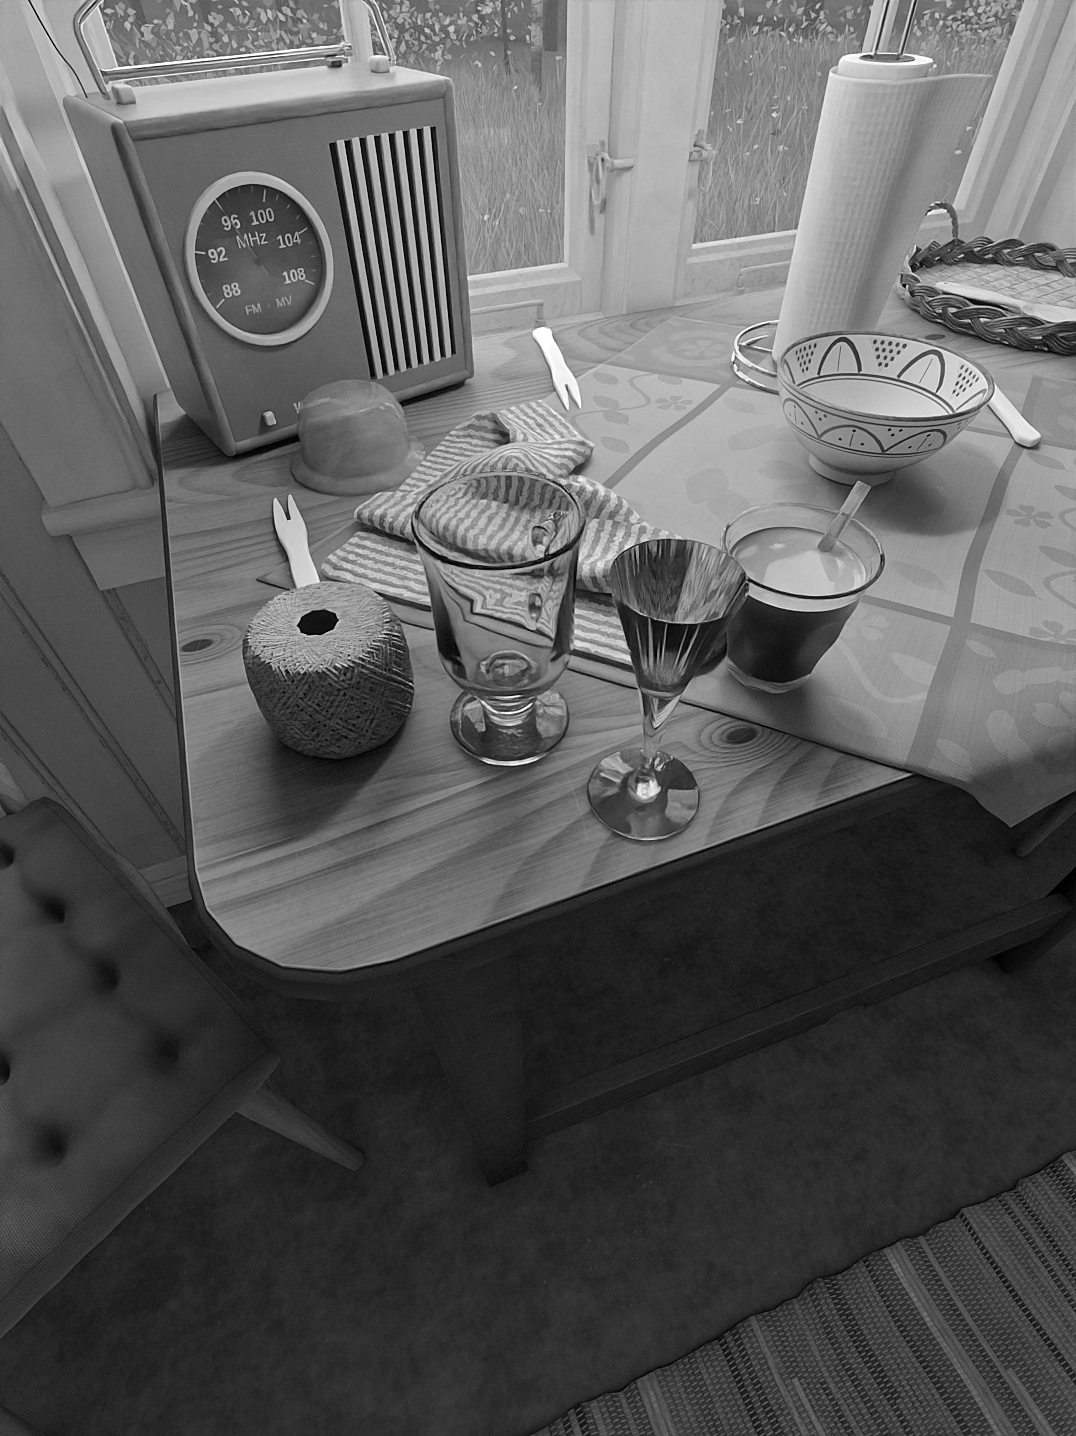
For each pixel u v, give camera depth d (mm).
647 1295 851
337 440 666
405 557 538
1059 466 619
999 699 434
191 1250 885
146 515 719
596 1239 887
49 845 666
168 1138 524
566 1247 882
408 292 643
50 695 858
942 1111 975
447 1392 798
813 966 1110
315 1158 948
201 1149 956
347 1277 865
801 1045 1034
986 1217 892
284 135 522
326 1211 909
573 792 400
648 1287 856
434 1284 860
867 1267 861
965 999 1074
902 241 678
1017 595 506
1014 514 572
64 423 655
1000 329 803
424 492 588
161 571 781
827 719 432
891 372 623
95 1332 835
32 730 883
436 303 673
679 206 813
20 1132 522
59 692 860
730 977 1100
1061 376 735
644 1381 798
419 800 398
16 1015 570
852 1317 831
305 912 355
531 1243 885
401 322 663
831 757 414
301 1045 1042
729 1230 891
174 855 1129
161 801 1040
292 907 357
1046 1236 879
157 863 1128
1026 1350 811
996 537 552
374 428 680
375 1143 958
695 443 653
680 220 824
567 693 450
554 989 1091
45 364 620
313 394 646
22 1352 824
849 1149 947
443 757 418
